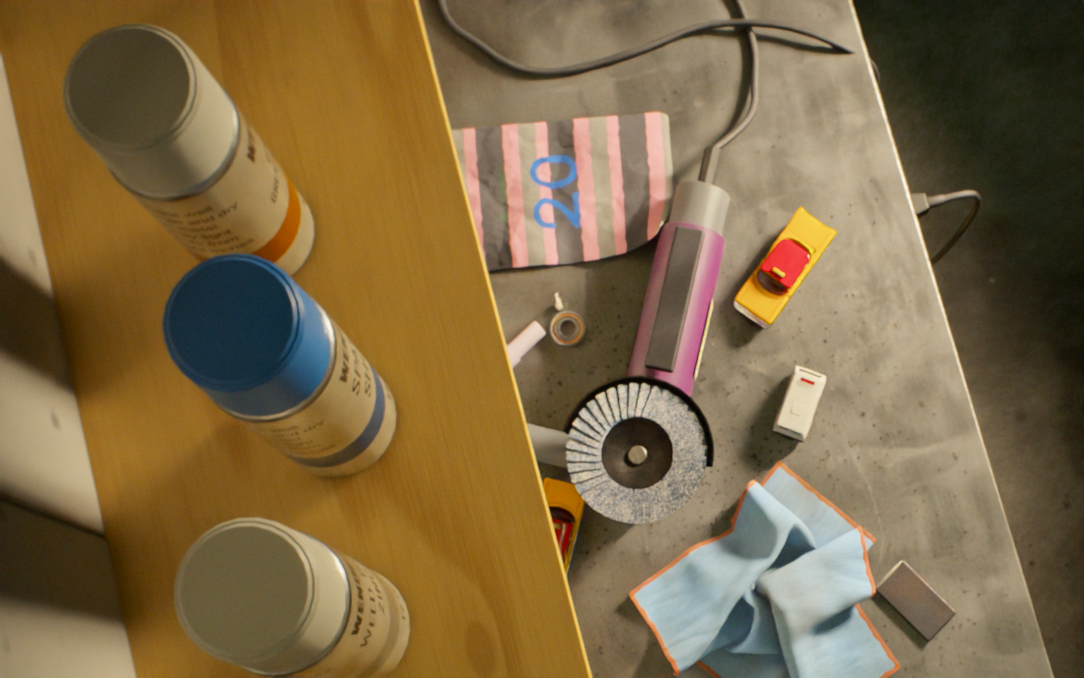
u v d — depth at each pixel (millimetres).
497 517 885
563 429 1312
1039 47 2430
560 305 1405
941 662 1379
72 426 871
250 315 691
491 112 1443
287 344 690
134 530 877
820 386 1388
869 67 1461
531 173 1430
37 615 753
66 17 922
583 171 1431
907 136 2401
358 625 747
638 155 1432
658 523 1389
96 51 708
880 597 1386
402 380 895
